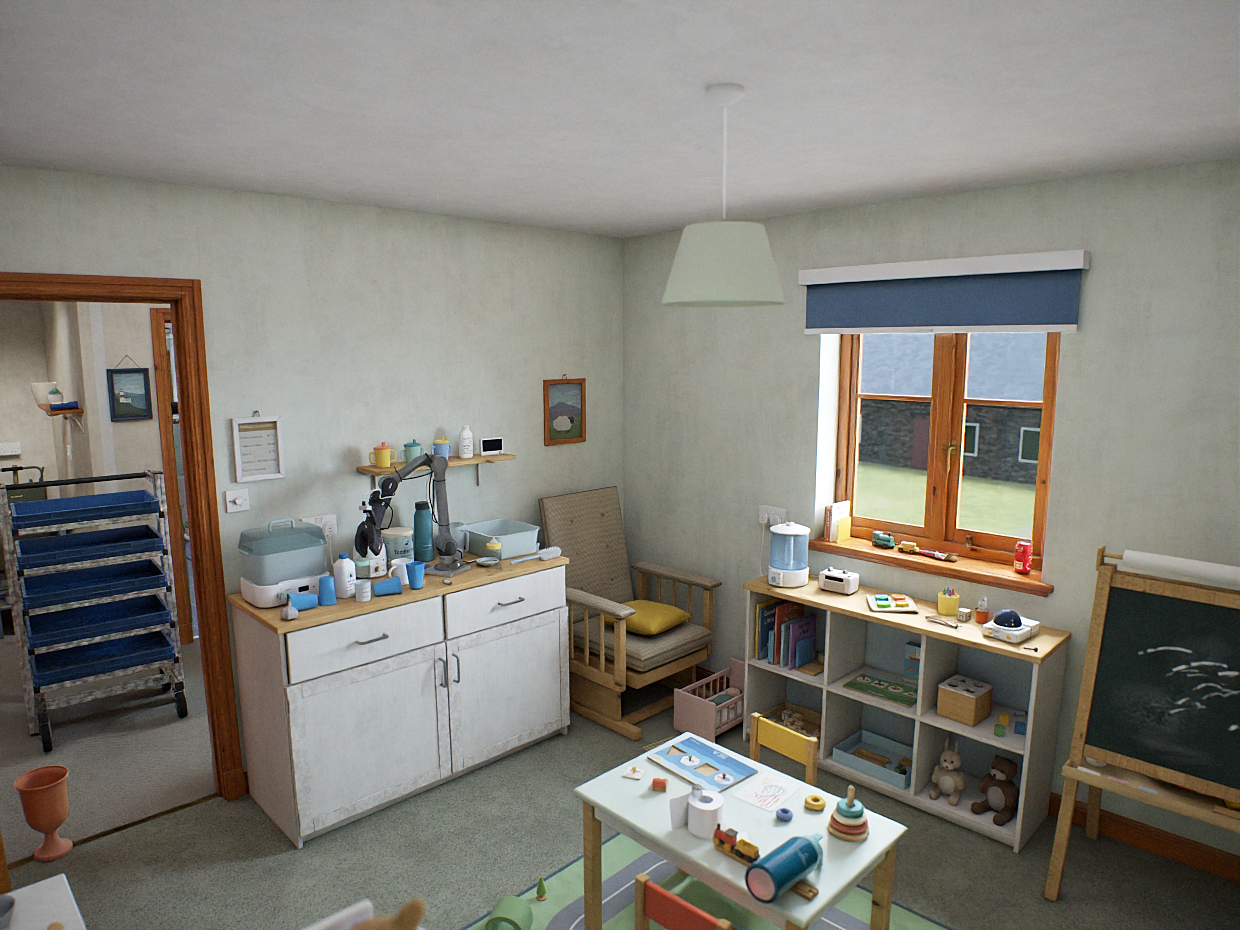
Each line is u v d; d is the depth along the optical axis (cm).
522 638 342.8
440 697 315.6
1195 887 253.7
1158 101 184.3
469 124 211.1
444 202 323.4
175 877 263.8
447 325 361.4
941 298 306.7
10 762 336.3
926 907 250.0
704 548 414.5
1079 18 138.9
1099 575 249.4
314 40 150.9
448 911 250.3
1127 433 268.2
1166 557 237.3
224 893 256.5
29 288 247.9
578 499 411.1
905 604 311.2
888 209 321.7
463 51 158.5
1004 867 268.8
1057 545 289.0
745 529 393.7
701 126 214.2
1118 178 260.9
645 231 407.2
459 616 318.4
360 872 269.1
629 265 430.7
